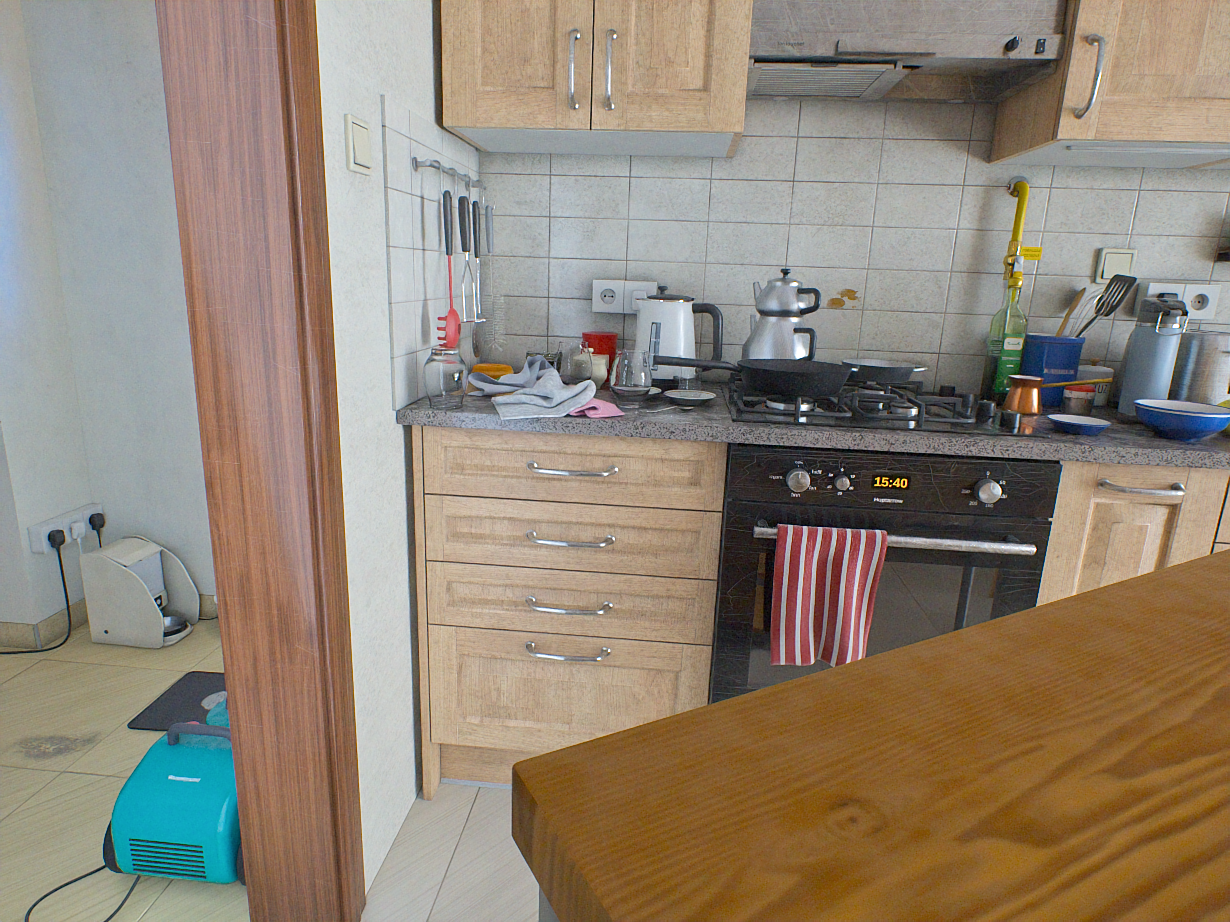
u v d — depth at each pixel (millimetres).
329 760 1231
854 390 1856
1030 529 1380
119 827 1356
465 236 1575
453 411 1430
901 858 245
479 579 1537
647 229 1877
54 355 2265
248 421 1084
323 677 1191
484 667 1591
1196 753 306
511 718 1620
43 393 2234
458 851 1540
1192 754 306
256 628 1168
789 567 1368
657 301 1719
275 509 1115
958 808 269
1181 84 1410
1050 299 1828
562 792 270
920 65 1522
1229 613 442
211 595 2486
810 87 1658
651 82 1497
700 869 238
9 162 2078
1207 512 1367
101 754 1799
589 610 1489
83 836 1544
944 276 1838
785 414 1444
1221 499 1359
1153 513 1382
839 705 332
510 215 1900
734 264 1878
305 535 1121
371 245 1279
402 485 1494
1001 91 1687
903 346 1887
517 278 1937
